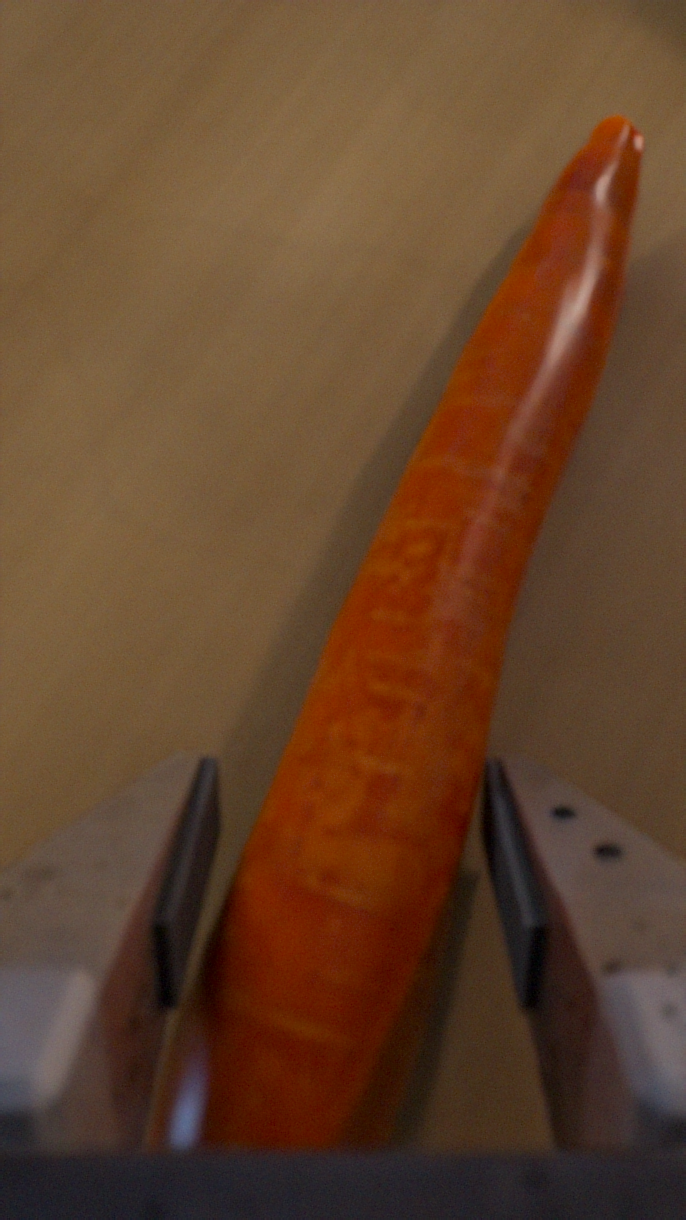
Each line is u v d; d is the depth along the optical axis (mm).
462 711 108
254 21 174
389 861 100
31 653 135
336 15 174
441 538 114
